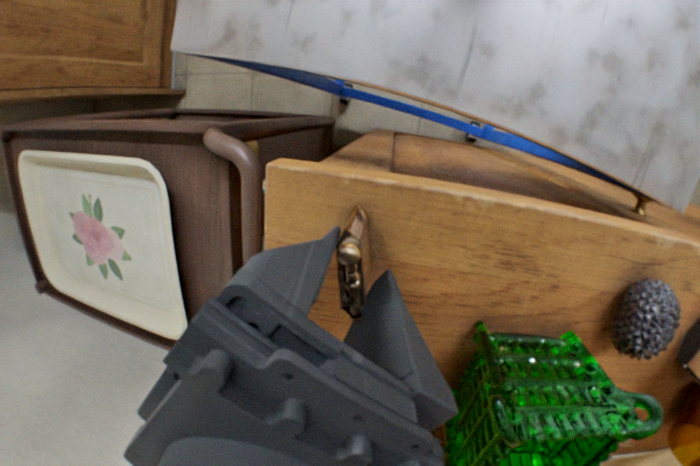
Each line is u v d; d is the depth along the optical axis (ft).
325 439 0.209
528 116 0.576
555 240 0.505
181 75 3.296
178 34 0.618
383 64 0.590
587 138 0.564
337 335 0.658
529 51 0.526
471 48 0.548
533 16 0.496
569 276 0.525
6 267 2.123
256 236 0.996
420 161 1.138
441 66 0.573
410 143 1.875
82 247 1.473
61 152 1.272
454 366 0.644
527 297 0.555
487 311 0.580
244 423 0.187
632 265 0.491
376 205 0.538
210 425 0.191
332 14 0.565
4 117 2.262
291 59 0.612
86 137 1.211
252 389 0.198
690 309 0.496
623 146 0.550
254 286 0.219
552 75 0.534
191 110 2.955
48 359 1.422
